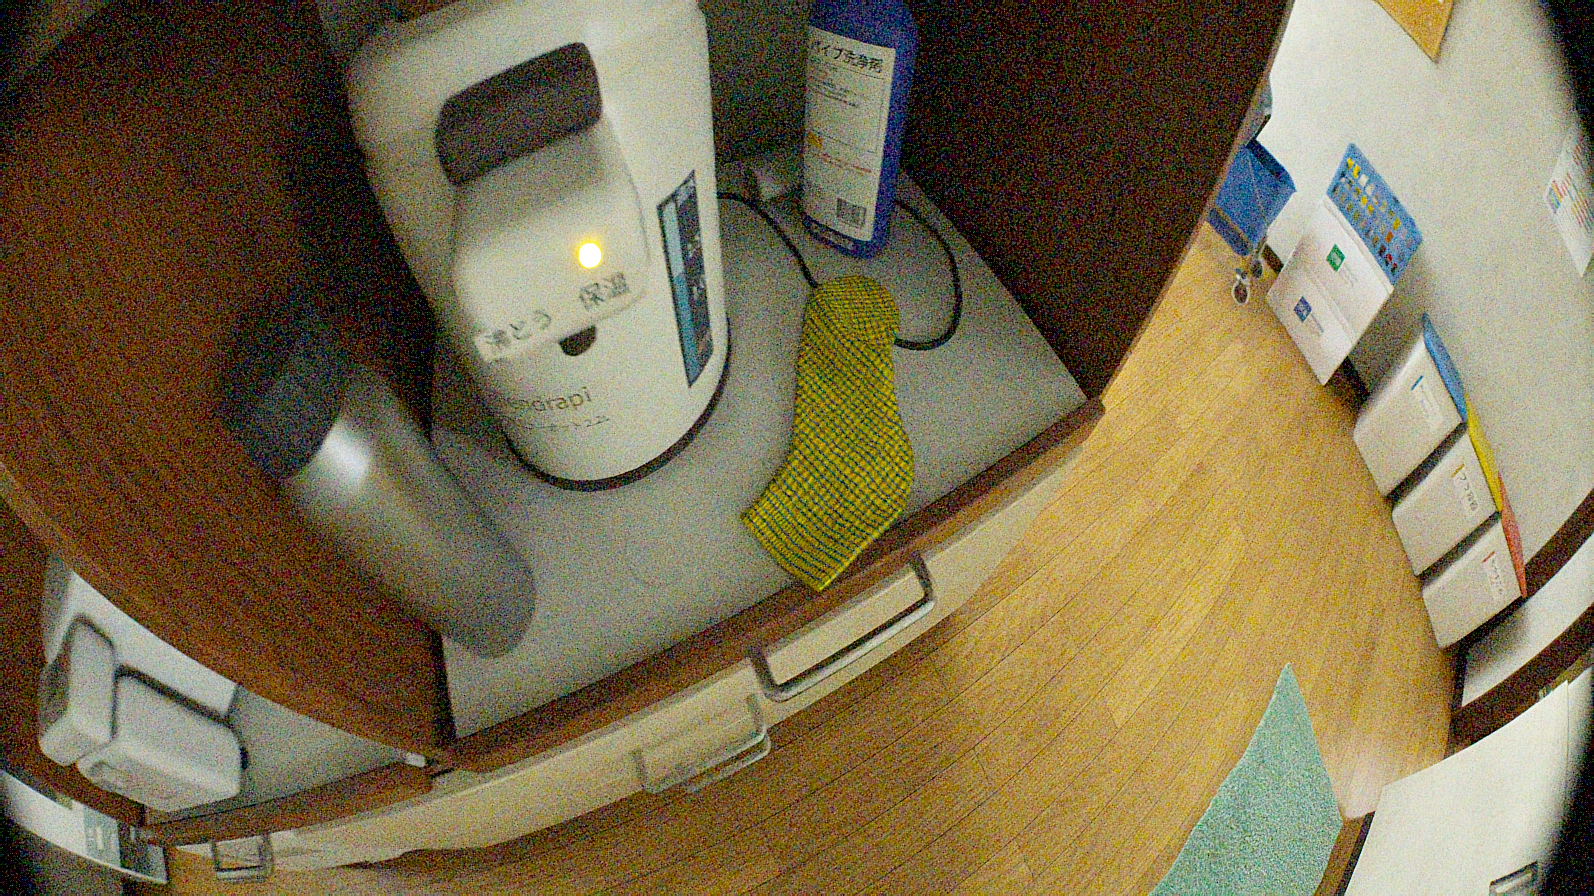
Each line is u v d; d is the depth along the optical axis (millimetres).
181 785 115
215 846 149
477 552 225
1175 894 505
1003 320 419
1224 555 821
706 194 262
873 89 329
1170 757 639
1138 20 224
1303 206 1154
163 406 83
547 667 275
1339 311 956
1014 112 367
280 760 208
